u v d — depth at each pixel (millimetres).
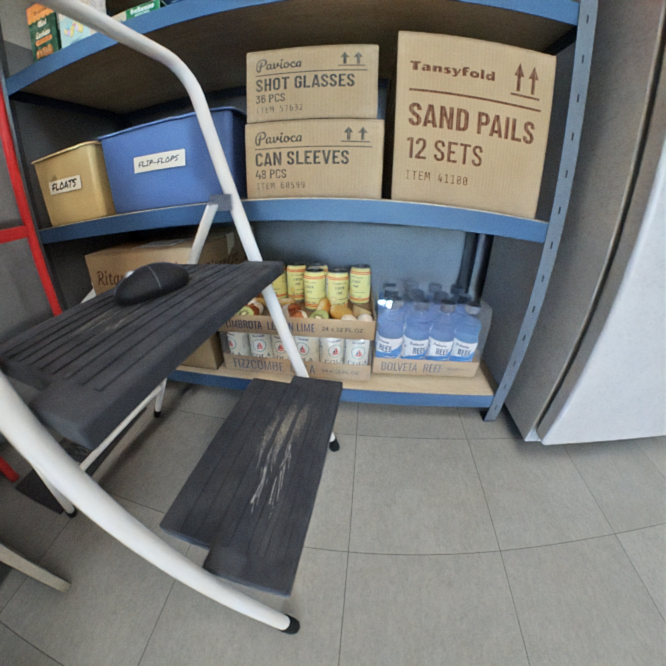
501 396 673
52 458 125
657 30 191
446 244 974
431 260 1011
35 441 118
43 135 546
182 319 244
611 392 440
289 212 519
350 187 504
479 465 591
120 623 270
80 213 570
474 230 492
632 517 395
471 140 429
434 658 263
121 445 600
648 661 188
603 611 266
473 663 249
